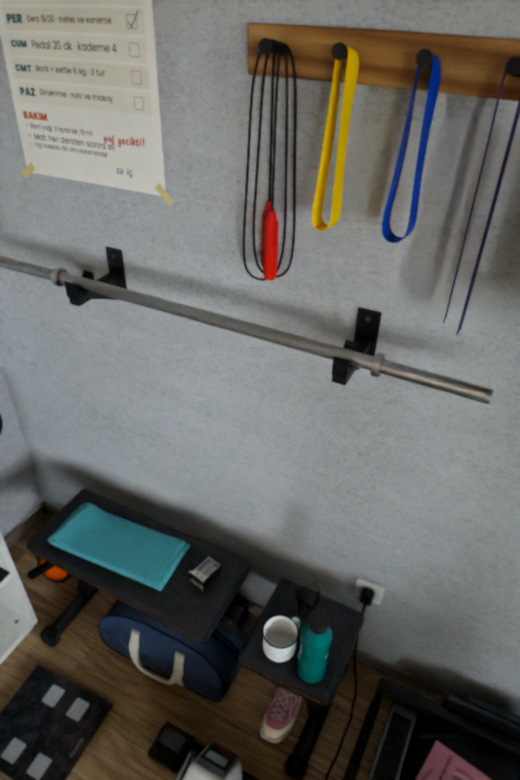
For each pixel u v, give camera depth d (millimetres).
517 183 886
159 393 1588
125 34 1055
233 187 1130
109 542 1665
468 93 835
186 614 1502
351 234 1067
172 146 1143
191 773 1319
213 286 1291
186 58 1028
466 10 793
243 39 963
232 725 1677
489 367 1080
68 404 1838
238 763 1398
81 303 1300
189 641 1670
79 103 1189
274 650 1364
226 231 1194
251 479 1602
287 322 1248
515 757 1520
